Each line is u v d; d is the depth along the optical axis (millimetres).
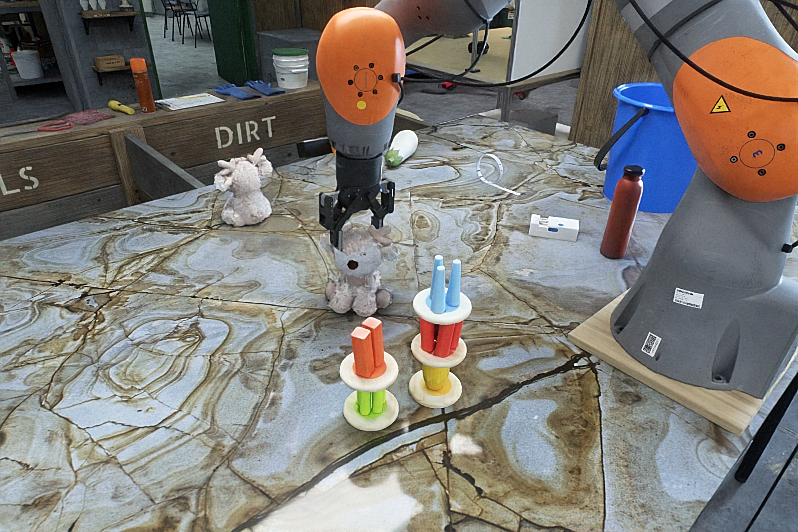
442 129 1916
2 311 956
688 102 664
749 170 630
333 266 1106
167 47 8219
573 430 746
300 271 1088
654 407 786
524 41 2645
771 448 1871
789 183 624
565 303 1008
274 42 4394
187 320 943
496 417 764
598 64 2928
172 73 6698
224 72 6363
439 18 742
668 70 684
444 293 695
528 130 1924
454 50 3464
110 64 4590
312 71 4391
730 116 624
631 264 1135
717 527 1611
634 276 1094
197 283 1044
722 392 791
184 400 781
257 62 5643
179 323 936
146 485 660
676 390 793
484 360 867
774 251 740
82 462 687
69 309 965
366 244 909
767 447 1874
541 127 3863
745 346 771
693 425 758
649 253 1176
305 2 4721
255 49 5572
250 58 5649
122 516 624
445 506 643
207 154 2759
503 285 1057
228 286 1037
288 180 1491
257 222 1259
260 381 817
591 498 656
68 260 1108
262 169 1238
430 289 729
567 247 1193
